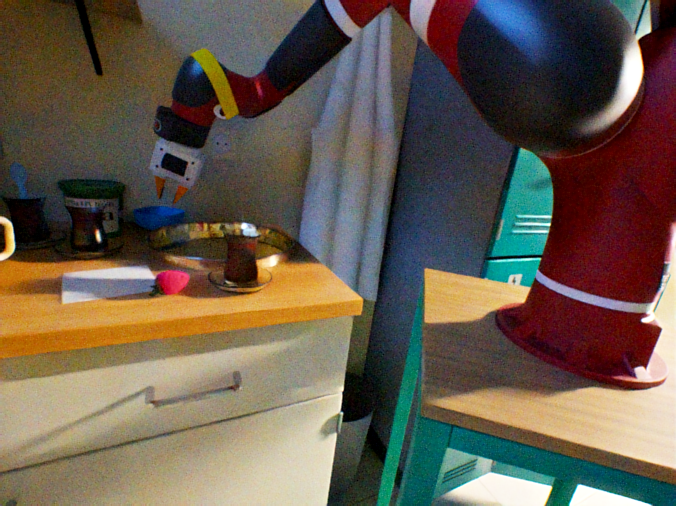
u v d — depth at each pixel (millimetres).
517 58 277
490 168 814
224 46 833
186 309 466
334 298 559
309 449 658
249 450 592
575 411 337
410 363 772
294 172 1012
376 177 1083
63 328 390
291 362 571
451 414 318
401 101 1091
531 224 847
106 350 435
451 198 931
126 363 451
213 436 550
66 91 733
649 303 404
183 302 484
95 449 471
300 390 599
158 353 466
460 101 893
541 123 292
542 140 310
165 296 495
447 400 330
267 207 1010
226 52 839
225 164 921
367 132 988
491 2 283
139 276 546
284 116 948
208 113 688
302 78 709
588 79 262
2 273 504
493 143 804
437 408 320
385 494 892
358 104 967
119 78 765
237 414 557
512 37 276
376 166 1072
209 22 804
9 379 398
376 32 918
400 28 1012
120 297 476
